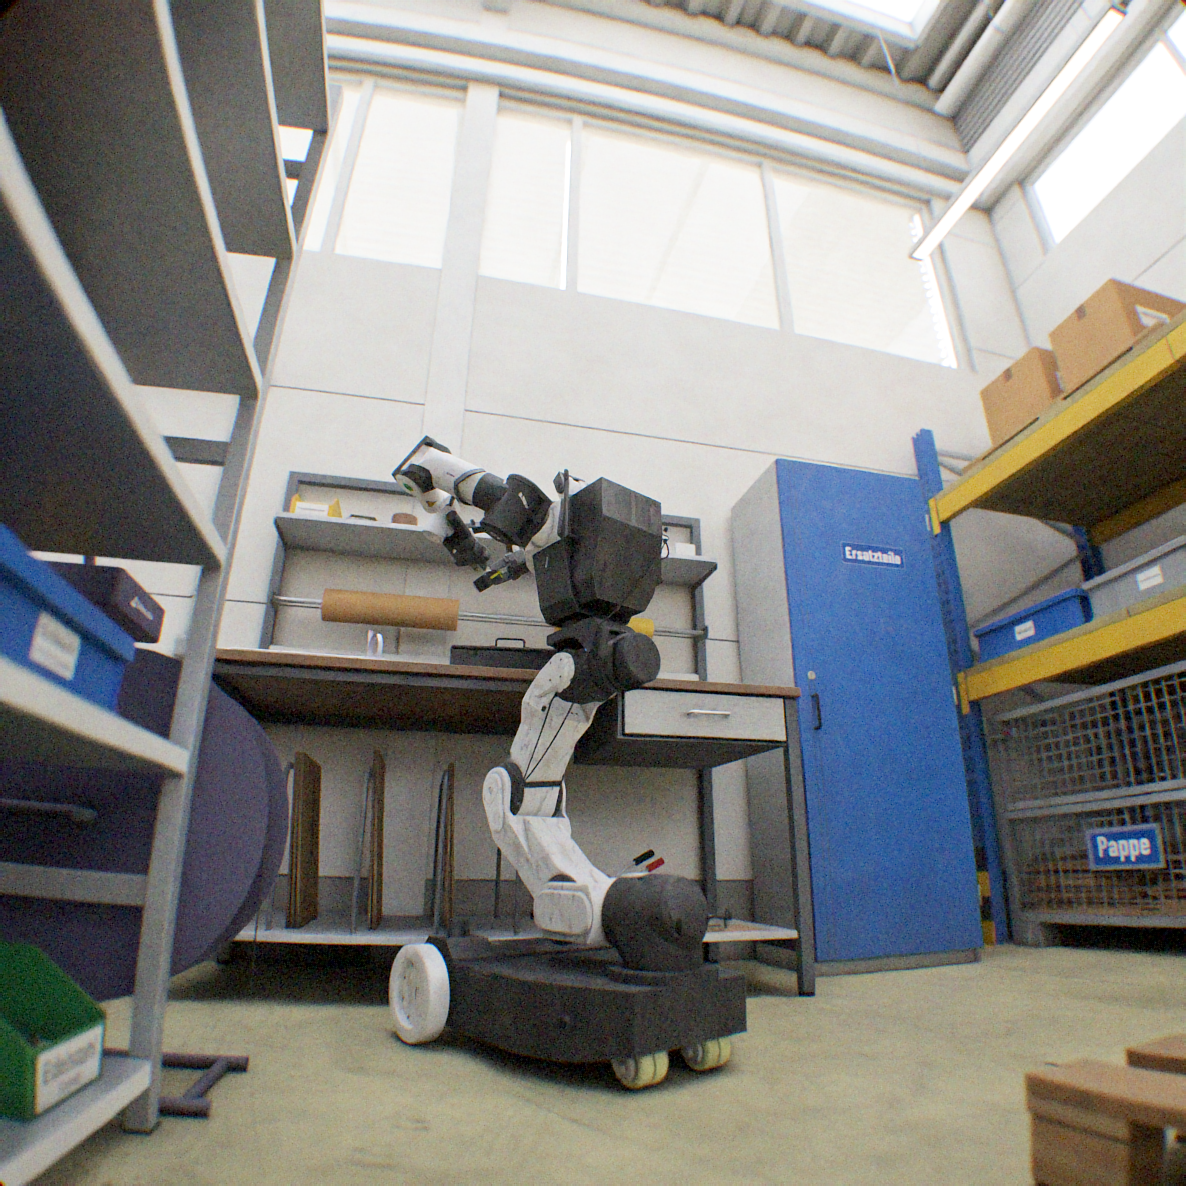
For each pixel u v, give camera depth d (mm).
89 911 997
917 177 4604
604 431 3377
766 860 2711
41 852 1005
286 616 2747
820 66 4823
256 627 2706
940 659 2796
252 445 1195
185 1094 944
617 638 1565
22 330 572
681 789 2890
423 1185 770
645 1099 1109
